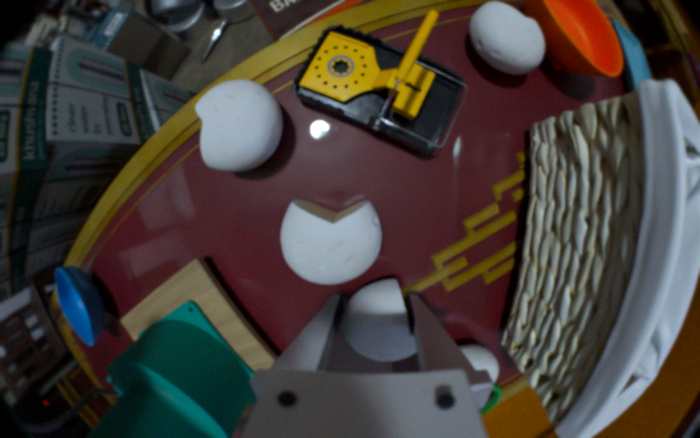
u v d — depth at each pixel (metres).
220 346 0.183
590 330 0.095
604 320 0.086
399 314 0.154
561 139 0.132
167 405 0.113
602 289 0.092
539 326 0.149
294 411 0.059
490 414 0.451
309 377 0.074
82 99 0.203
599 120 0.090
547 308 0.146
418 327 0.137
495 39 0.122
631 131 0.065
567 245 0.129
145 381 0.117
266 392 0.066
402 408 0.060
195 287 0.182
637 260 0.065
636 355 0.052
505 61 0.133
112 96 0.288
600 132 0.090
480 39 0.132
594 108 0.090
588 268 0.107
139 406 0.095
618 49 0.096
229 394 0.157
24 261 0.165
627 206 0.078
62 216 0.291
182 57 0.636
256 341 0.193
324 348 0.125
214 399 0.138
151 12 0.569
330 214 0.165
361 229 0.143
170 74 0.646
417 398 0.063
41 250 0.251
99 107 0.251
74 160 0.225
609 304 0.086
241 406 0.169
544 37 0.128
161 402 0.111
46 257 0.289
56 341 0.436
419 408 0.059
